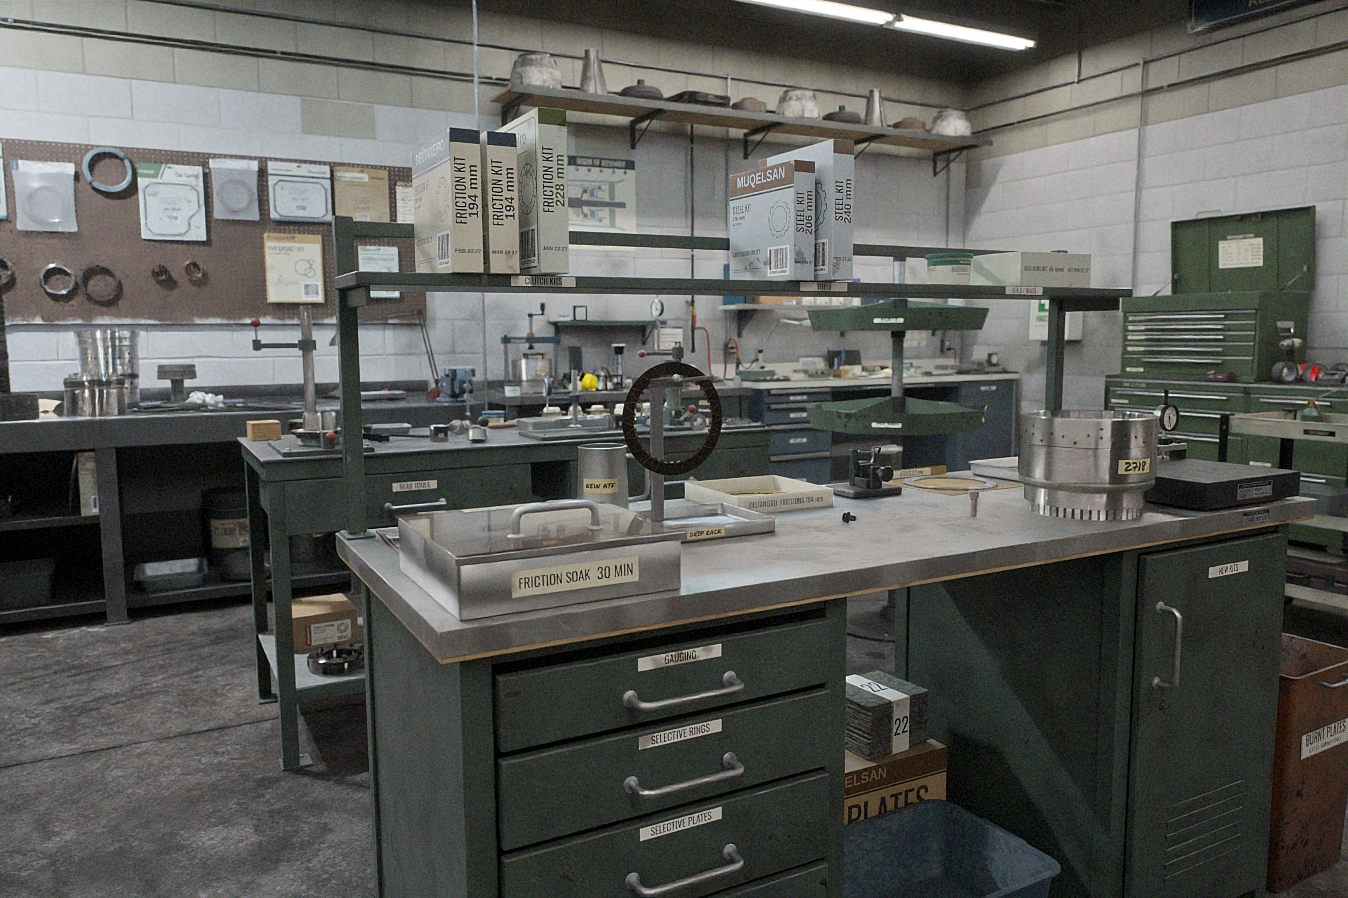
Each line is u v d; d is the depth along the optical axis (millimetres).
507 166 1527
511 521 1250
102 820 2544
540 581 1205
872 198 7358
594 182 6286
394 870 1614
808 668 1403
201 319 5264
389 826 1628
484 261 1555
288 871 2295
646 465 1666
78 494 4769
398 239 5713
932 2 7452
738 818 1369
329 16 5452
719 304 6816
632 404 1644
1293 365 5154
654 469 1674
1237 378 5392
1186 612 1811
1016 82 7275
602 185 6314
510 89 5532
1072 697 1859
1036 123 7139
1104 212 6689
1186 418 5580
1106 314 6723
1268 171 5720
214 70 5209
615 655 1264
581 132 6216
